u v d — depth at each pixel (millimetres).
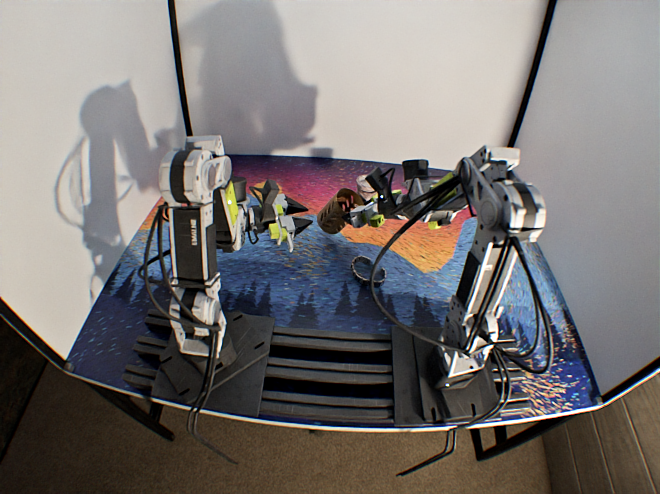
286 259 890
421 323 756
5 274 432
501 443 937
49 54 449
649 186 492
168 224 978
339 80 1070
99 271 758
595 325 654
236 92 1115
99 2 538
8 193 427
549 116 885
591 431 833
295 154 1303
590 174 703
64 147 567
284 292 809
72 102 560
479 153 407
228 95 1123
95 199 717
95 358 623
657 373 618
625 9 468
